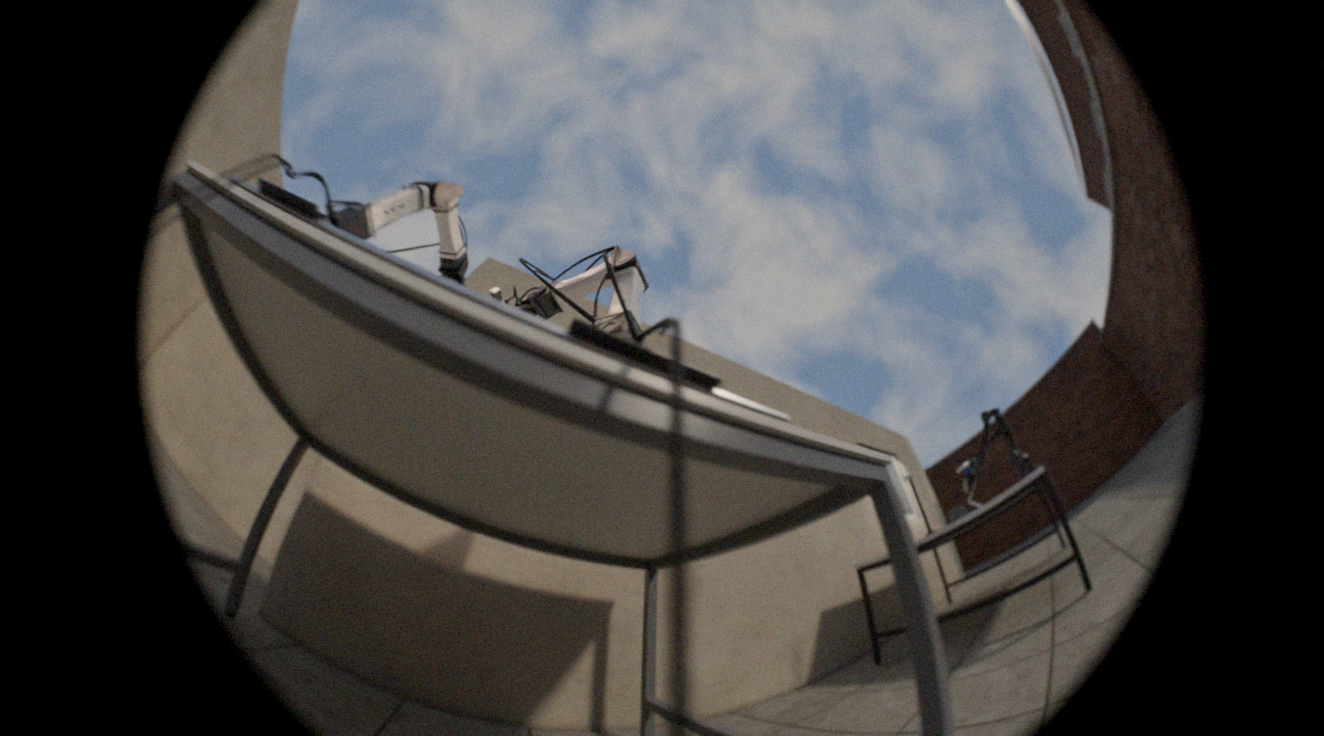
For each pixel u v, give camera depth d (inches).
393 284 8.49
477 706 15.62
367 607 17.32
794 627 45.39
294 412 18.38
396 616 19.32
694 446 11.89
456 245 26.93
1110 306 48.97
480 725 12.83
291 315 9.07
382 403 13.91
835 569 62.09
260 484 23.55
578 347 11.36
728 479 17.82
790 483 18.84
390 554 25.13
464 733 9.82
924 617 8.94
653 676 25.46
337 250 7.25
